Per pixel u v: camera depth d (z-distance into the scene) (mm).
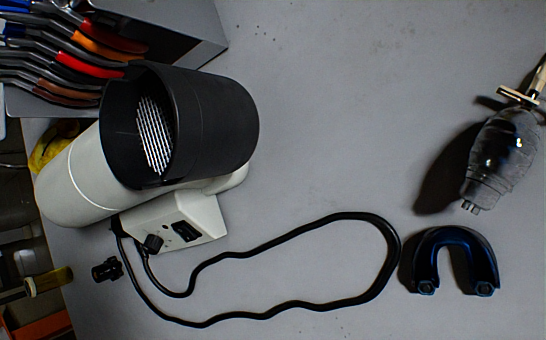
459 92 219
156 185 200
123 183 199
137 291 437
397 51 237
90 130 229
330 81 267
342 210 274
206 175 217
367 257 267
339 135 268
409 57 233
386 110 246
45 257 2430
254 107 232
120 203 246
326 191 280
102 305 511
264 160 310
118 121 217
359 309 276
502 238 213
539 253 201
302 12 273
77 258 537
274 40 290
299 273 304
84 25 236
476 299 226
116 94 207
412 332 253
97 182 226
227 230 345
